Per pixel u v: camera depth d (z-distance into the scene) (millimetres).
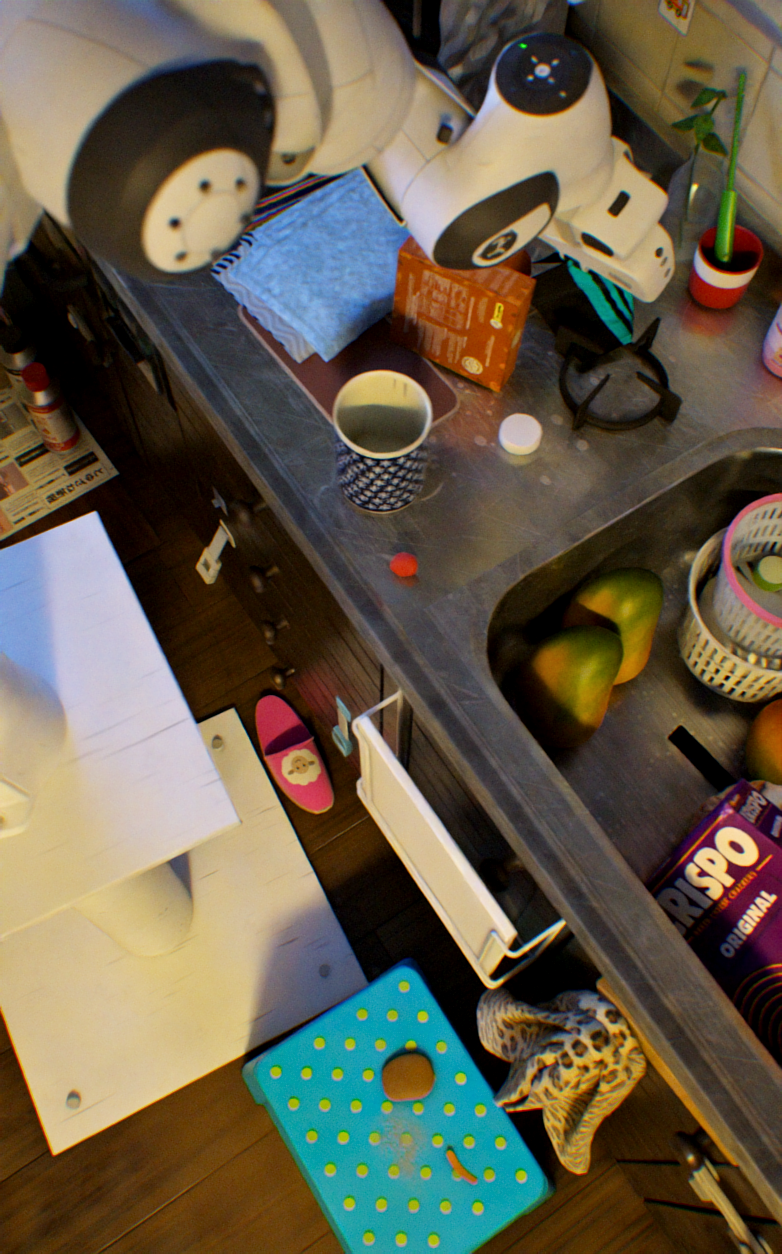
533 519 1133
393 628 1076
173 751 1010
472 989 1734
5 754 923
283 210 1274
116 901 1391
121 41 534
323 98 621
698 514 1263
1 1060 1681
